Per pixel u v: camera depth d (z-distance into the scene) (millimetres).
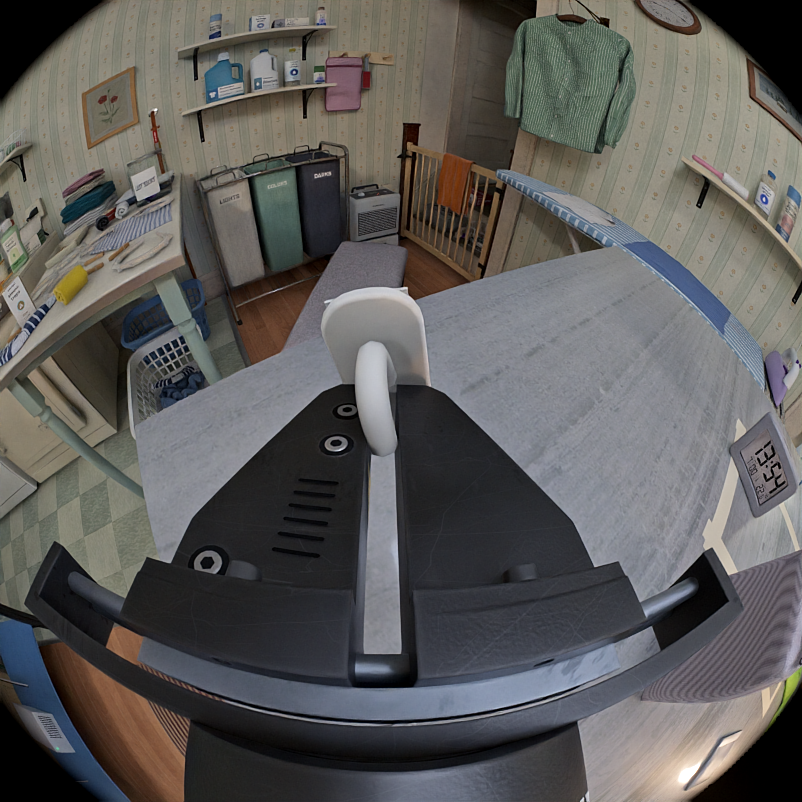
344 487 62
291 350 332
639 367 355
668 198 639
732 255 514
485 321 377
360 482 64
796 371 300
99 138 583
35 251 560
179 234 529
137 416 990
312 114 1220
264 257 1571
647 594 188
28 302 369
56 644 444
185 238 1379
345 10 669
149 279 462
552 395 315
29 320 350
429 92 1375
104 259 504
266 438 270
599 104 492
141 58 364
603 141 595
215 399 290
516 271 461
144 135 771
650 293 498
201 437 264
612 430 292
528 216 1240
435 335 356
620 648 161
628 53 261
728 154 302
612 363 354
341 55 935
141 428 263
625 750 84
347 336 84
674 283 576
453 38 1020
